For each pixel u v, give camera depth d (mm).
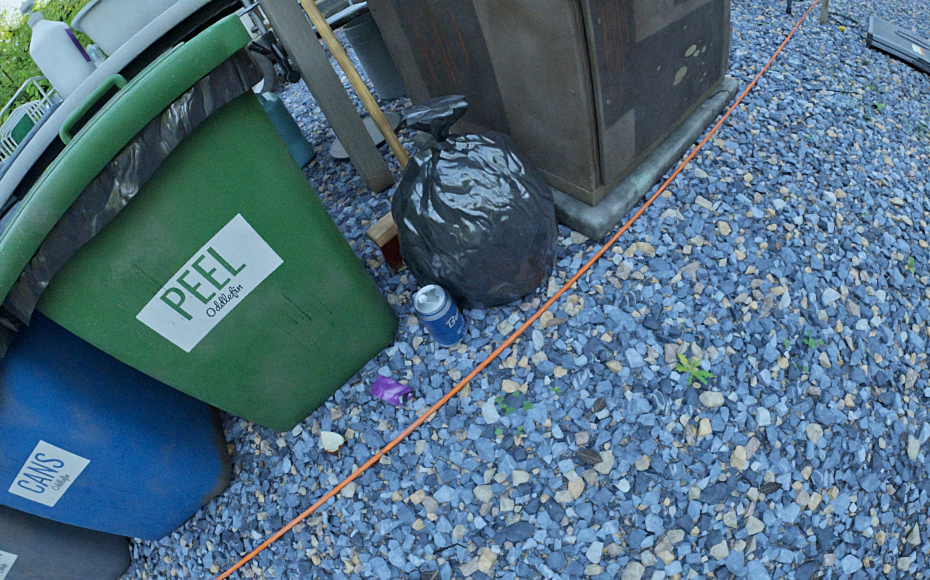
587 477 487
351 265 591
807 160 650
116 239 322
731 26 687
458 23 616
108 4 471
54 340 382
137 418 492
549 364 612
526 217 549
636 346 578
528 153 767
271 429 718
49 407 327
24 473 312
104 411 423
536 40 511
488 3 520
